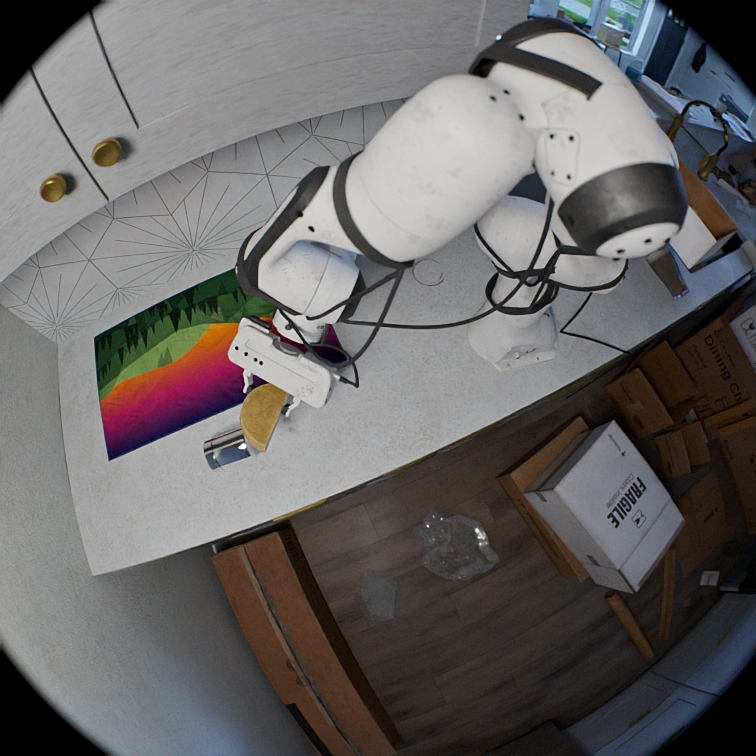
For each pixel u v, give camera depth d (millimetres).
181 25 192
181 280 886
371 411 772
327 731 987
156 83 239
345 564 1478
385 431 758
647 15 2123
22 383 623
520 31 180
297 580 1218
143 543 662
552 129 193
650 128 159
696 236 464
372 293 867
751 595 966
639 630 1250
